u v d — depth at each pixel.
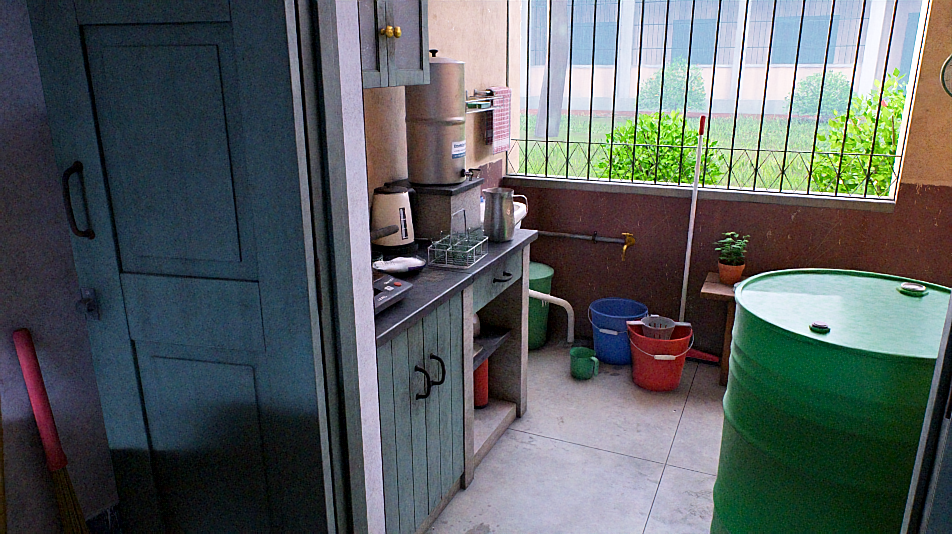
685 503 2.303
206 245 1.256
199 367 1.340
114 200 1.278
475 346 2.558
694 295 3.392
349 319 1.355
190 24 1.144
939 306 1.605
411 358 1.907
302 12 1.141
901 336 1.435
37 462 1.449
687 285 3.393
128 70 1.189
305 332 1.255
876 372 1.354
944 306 1.605
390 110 2.561
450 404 2.188
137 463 1.442
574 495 2.351
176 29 1.152
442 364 2.007
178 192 1.237
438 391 2.098
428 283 2.058
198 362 1.337
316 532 1.386
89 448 1.559
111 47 1.183
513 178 3.633
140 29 1.167
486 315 2.791
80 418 1.529
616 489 2.381
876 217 2.964
